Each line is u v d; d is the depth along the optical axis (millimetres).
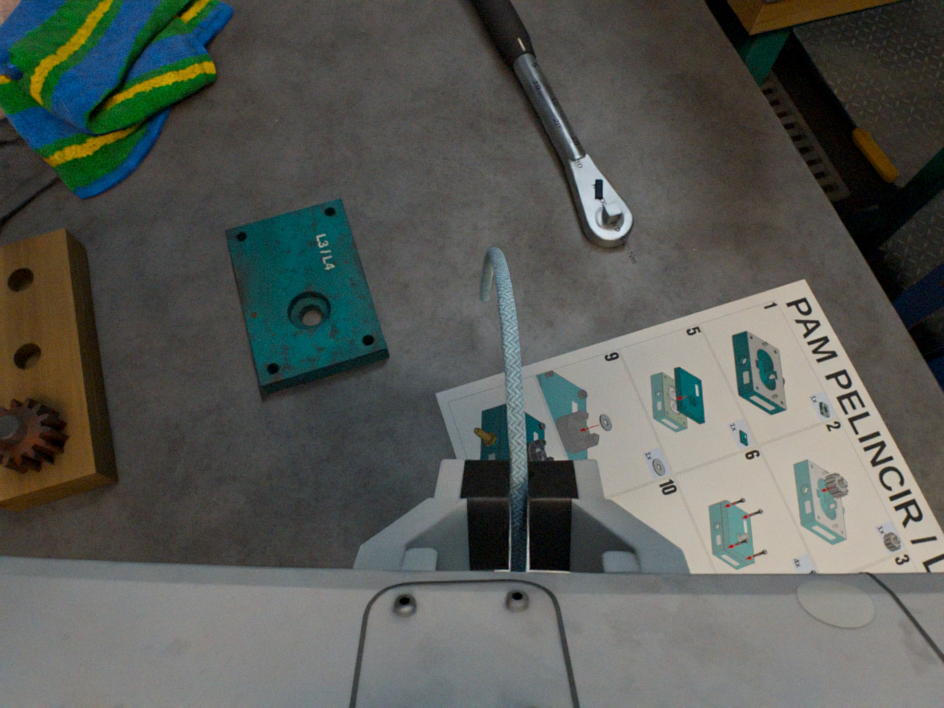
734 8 592
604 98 510
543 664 82
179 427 416
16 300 416
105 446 400
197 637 88
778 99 1324
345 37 532
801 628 85
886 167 1245
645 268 457
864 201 1253
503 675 81
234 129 499
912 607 87
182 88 490
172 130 498
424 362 432
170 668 83
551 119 481
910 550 389
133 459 409
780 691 77
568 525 133
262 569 101
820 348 436
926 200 1198
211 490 402
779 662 81
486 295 234
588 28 536
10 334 408
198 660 84
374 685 80
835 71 1634
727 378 428
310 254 442
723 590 93
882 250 1450
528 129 499
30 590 97
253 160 488
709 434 415
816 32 1678
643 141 495
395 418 419
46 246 430
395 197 477
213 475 405
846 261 460
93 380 411
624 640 85
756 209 475
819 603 89
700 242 465
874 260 1439
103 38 482
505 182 482
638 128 500
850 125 1294
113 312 444
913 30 1688
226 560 387
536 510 132
